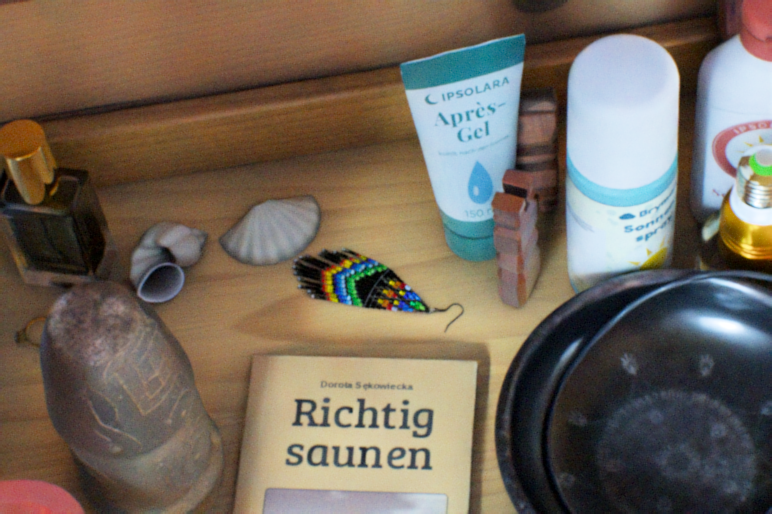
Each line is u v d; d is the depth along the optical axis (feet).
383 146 3.704
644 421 3.299
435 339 3.473
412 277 3.545
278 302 3.542
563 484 3.241
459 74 3.180
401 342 3.476
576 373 3.332
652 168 3.109
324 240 3.604
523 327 3.470
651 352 3.353
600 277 3.363
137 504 3.192
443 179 3.359
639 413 3.308
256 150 3.670
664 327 3.354
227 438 3.405
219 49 3.511
